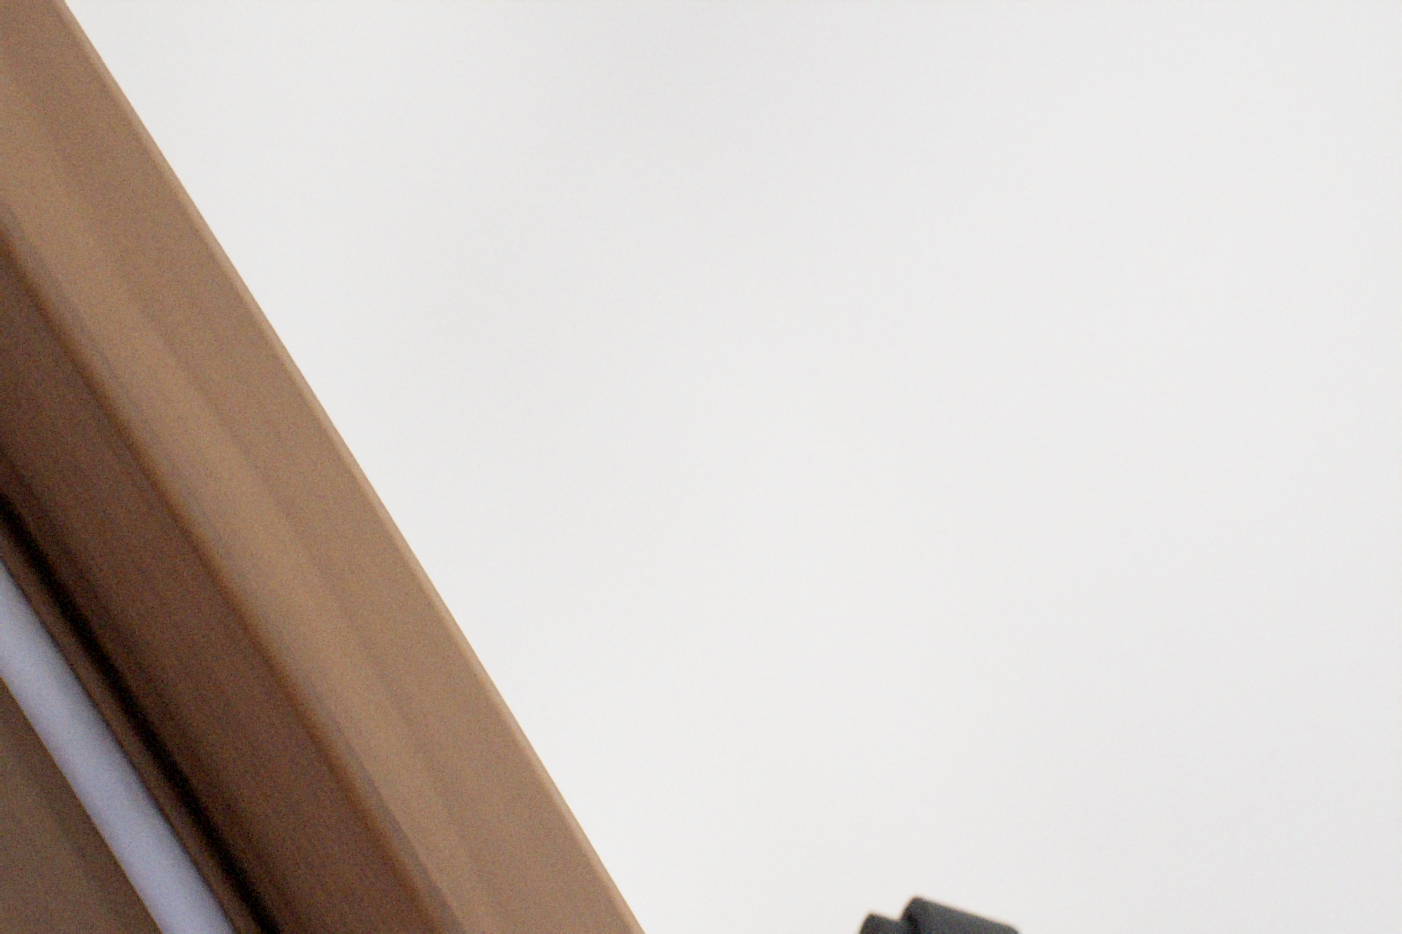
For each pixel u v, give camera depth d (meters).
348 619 0.118
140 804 0.139
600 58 0.214
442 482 0.353
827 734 0.262
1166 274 0.168
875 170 0.197
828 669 0.255
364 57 0.264
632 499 0.290
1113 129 0.167
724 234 0.224
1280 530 0.169
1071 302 0.181
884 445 0.217
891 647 0.234
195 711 0.140
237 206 0.350
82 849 0.149
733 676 0.285
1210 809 0.199
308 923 0.146
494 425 0.316
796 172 0.207
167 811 0.154
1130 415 0.181
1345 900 0.192
